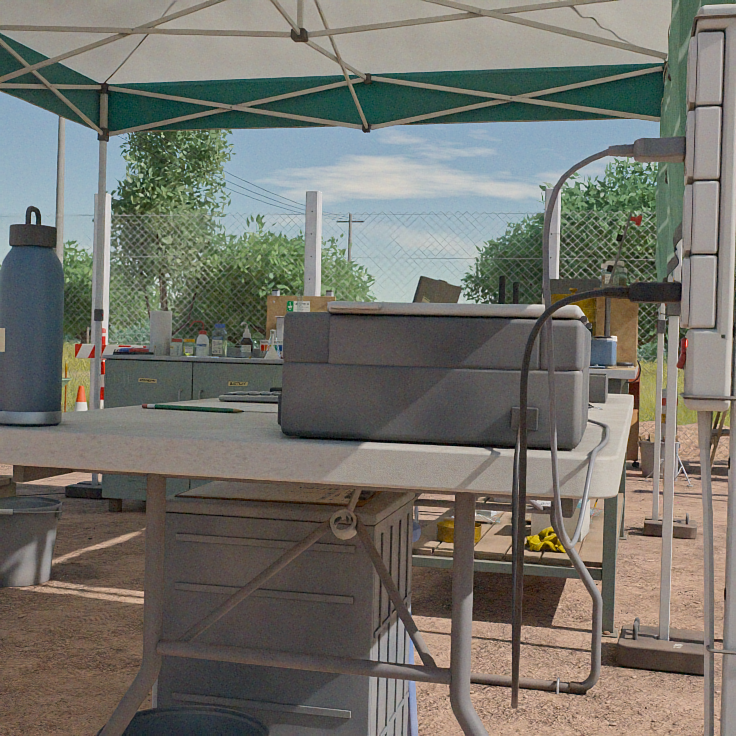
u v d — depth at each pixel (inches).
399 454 43.14
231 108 222.48
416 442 45.68
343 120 218.26
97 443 46.46
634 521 215.71
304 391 45.62
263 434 47.67
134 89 229.81
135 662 111.20
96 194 385.54
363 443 44.49
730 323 31.14
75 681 104.37
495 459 42.18
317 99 219.73
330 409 45.38
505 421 43.74
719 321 31.21
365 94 217.15
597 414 71.42
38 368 48.38
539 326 33.50
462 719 50.09
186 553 68.74
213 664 68.38
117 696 100.37
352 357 45.14
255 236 1783.44
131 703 54.29
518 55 206.04
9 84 196.19
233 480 53.03
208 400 75.81
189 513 68.78
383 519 68.48
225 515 68.14
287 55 215.35
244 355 215.68
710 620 32.13
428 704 100.54
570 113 207.16
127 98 230.20
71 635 120.79
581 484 41.40
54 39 203.98
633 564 171.12
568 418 43.18
